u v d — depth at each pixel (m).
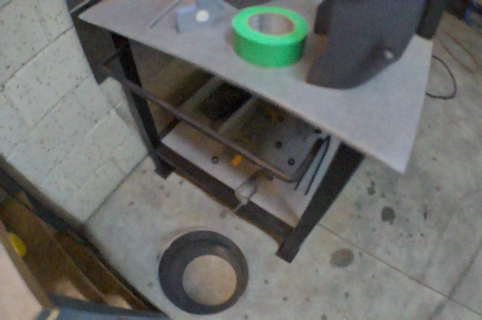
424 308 0.934
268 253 1.119
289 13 0.463
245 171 1.073
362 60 0.342
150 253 1.101
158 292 1.011
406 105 0.417
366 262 1.085
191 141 1.143
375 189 1.280
